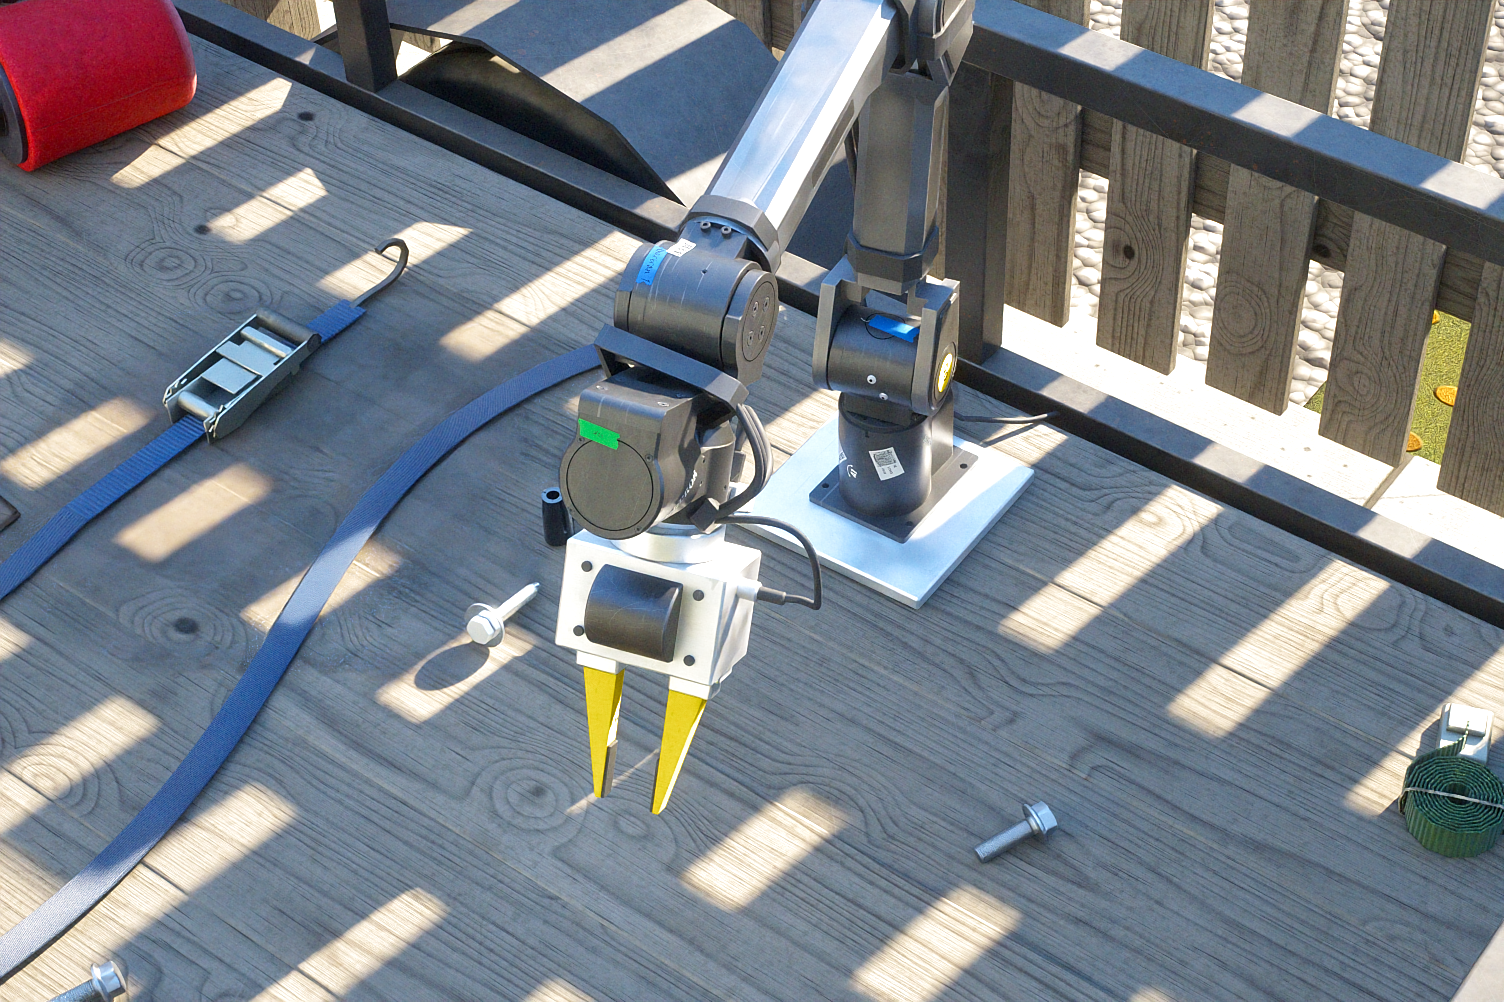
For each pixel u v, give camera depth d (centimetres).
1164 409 254.0
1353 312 230.6
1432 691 158.5
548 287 191.6
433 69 216.4
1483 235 146.0
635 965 145.4
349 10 204.9
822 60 136.2
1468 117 210.3
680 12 207.5
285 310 190.9
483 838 152.5
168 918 149.3
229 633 165.9
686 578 130.1
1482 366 224.8
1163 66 157.0
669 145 199.5
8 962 146.4
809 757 156.7
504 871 150.8
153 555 171.6
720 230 128.3
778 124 133.5
